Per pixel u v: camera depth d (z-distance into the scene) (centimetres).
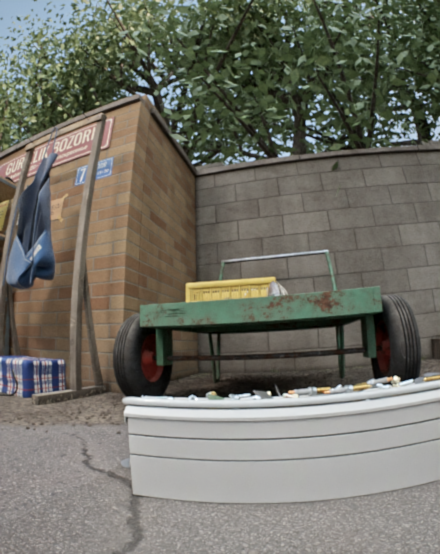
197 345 249.6
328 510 30.8
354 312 86.8
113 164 174.6
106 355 145.4
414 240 216.3
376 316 102.2
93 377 144.9
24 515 27.1
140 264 170.6
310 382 154.9
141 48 233.8
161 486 37.9
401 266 215.7
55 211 180.5
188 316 102.4
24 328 167.3
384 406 35.6
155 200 197.4
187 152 573.6
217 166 286.6
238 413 39.4
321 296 91.0
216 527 29.5
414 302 206.5
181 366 211.9
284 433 37.4
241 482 36.5
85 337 151.6
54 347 156.7
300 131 434.4
